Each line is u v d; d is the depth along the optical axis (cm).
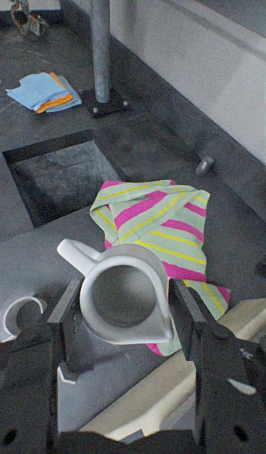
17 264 31.2
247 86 34.4
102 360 26.3
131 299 15.4
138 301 15.1
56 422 5.3
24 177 51.7
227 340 6.0
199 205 41.4
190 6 36.7
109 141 48.8
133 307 14.8
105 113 53.7
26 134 46.4
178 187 39.3
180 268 31.6
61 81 57.8
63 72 62.7
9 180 39.1
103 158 52.7
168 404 17.8
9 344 6.3
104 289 15.1
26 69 60.9
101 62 46.5
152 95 55.1
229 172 44.2
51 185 56.1
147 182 40.4
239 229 40.1
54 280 30.7
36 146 46.1
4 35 70.6
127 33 54.5
